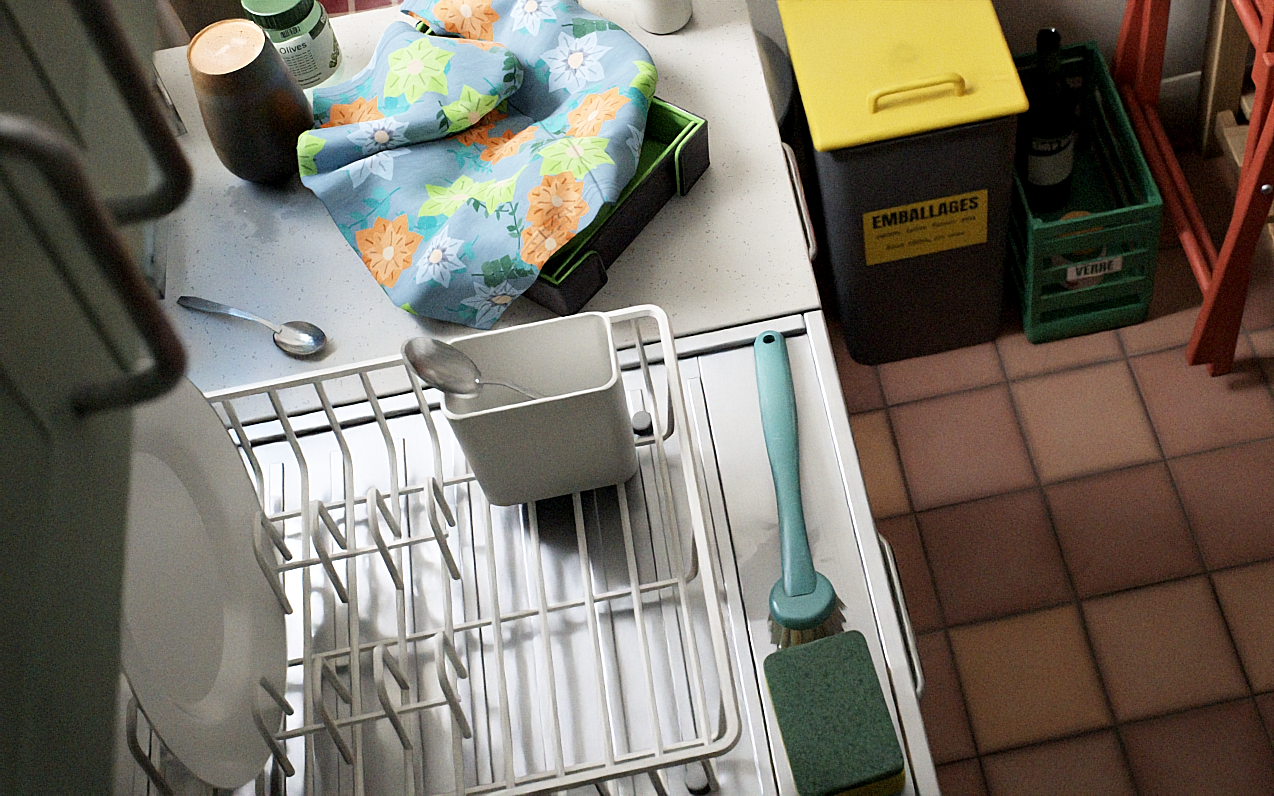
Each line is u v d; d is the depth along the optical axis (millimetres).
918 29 2089
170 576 1044
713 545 1185
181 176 572
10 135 452
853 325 2291
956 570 2167
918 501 2230
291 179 1407
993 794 1992
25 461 490
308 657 1135
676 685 1123
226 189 1405
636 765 990
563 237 1254
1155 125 2386
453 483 1213
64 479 516
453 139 1354
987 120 2019
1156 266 2431
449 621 1144
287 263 1354
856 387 2342
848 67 2059
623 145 1304
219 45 1328
